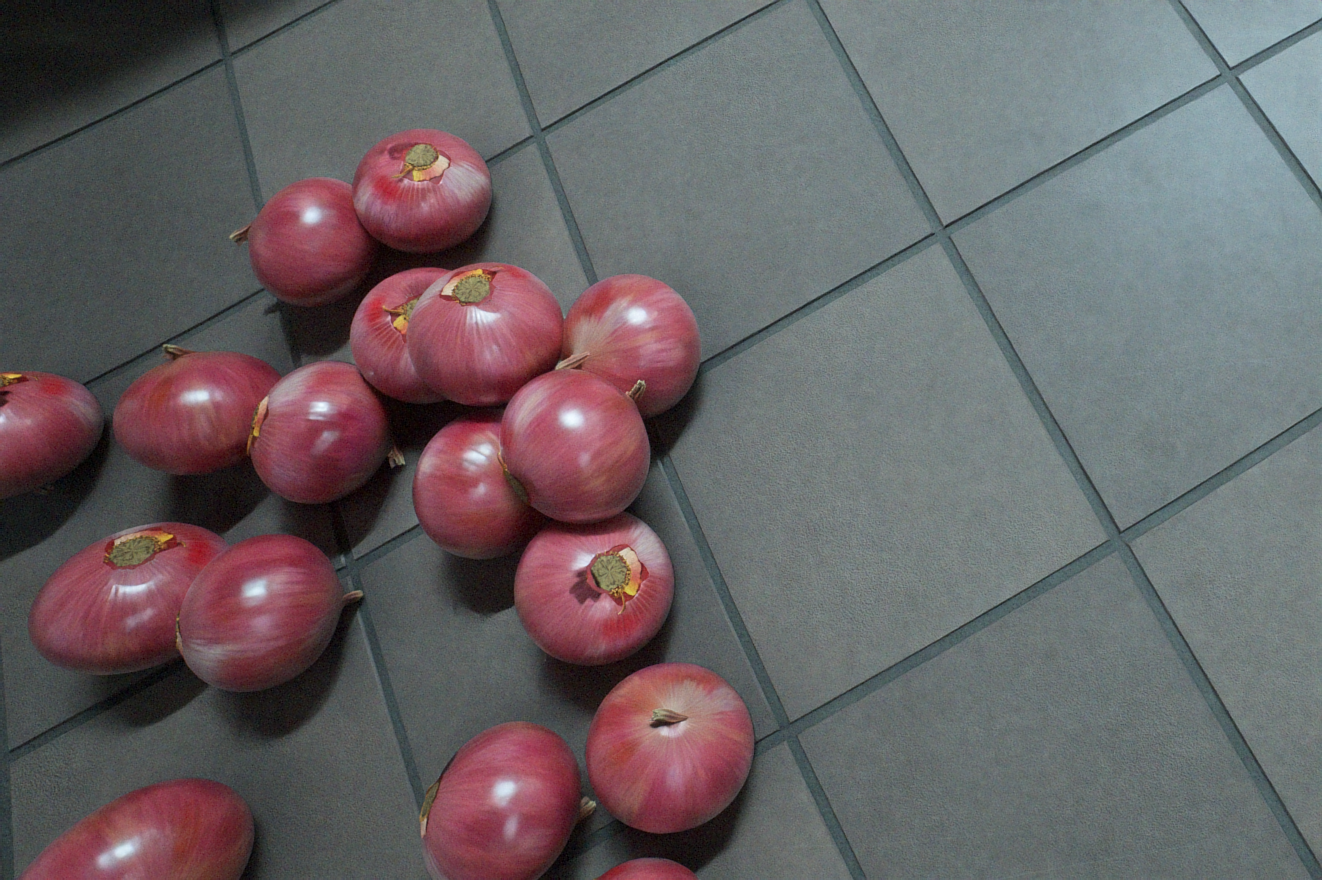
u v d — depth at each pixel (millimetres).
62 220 614
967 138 602
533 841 416
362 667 504
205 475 547
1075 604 505
